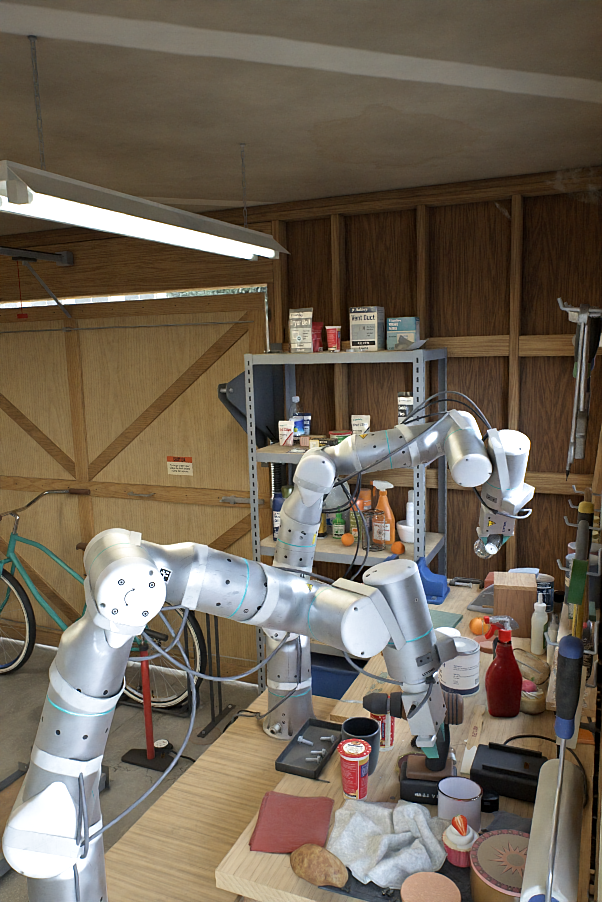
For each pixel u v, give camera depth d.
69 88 1.795
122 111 1.982
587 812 1.406
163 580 1.026
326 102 1.959
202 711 3.587
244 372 3.236
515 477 1.727
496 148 2.496
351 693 1.872
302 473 1.769
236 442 3.653
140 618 1.016
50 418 4.126
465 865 1.264
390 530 3.097
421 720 1.220
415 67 1.725
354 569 3.599
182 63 1.657
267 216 3.393
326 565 3.659
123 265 3.763
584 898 1.193
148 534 3.973
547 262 3.013
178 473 3.827
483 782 1.471
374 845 1.302
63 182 1.535
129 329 3.809
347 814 1.390
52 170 2.614
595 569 1.900
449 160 2.646
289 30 1.499
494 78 1.815
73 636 1.024
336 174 2.814
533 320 3.072
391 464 1.826
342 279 3.335
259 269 3.453
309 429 3.361
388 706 1.450
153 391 3.809
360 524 3.145
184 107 1.965
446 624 2.312
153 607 1.020
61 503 4.194
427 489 3.325
